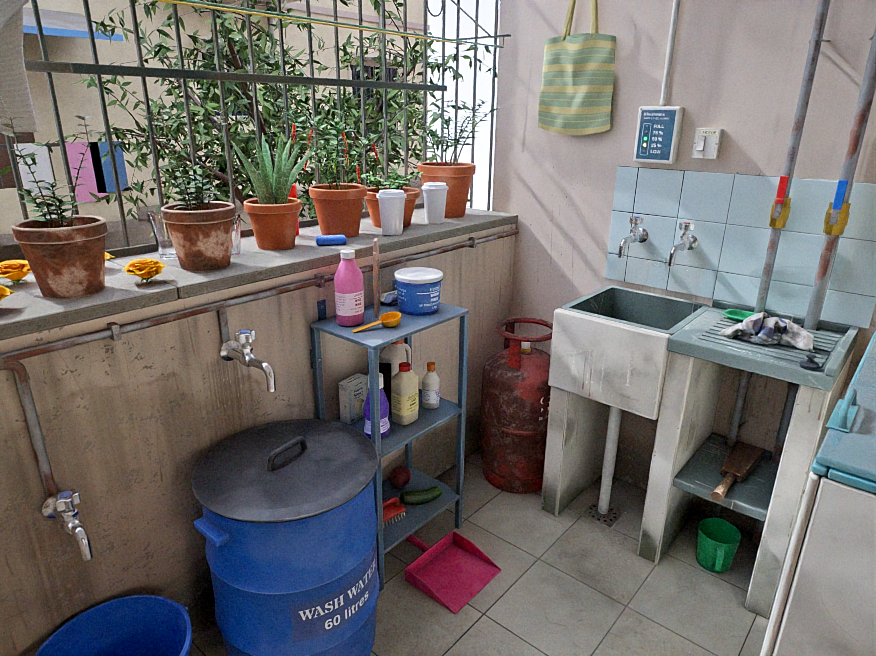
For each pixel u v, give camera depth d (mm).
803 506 927
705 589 1814
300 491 1303
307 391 1731
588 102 1998
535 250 2336
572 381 1906
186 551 1541
